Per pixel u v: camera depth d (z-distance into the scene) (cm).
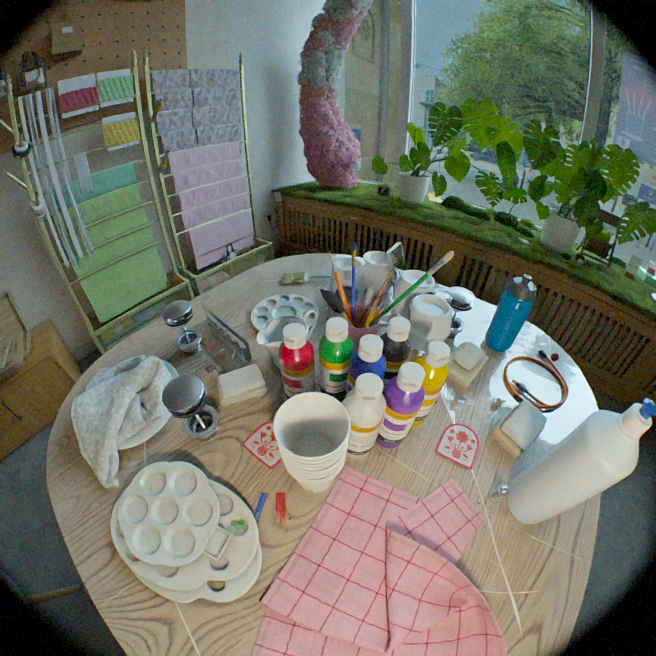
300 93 184.9
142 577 20.1
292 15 148.0
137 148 128.9
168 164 142.7
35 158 81.3
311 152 204.6
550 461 22.8
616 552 45.6
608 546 49.8
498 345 52.4
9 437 80.9
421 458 36.6
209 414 40.9
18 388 84.9
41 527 59.3
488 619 14.9
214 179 172.9
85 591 45.8
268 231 252.6
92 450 31.1
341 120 194.3
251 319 62.9
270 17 137.5
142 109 115.5
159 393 40.8
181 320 50.2
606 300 99.5
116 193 122.5
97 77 79.1
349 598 21.1
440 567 22.0
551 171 126.7
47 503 69.6
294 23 154.5
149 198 151.5
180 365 52.1
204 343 57.2
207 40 119.3
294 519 30.0
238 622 18.2
